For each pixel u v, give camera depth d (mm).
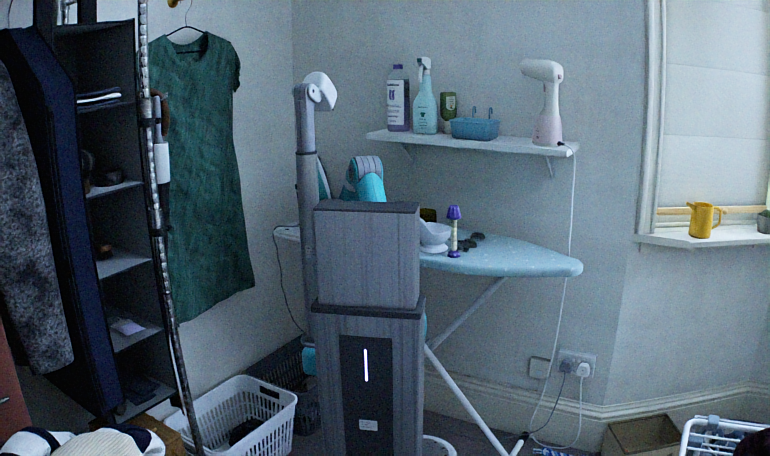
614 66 1716
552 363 2095
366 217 1253
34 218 942
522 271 1726
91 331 1085
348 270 1296
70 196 1010
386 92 2175
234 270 2146
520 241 1965
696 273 1882
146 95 1244
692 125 1753
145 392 1403
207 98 1890
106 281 1527
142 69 1224
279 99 2333
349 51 2211
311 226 1408
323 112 2348
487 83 1960
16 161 895
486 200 2077
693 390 2034
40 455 492
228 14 2005
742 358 2008
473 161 2065
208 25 1932
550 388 2124
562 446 2124
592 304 1958
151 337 1371
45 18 1107
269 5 2184
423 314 1355
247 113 2185
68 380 1172
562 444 2129
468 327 2249
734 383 2041
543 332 2085
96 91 1199
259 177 2298
